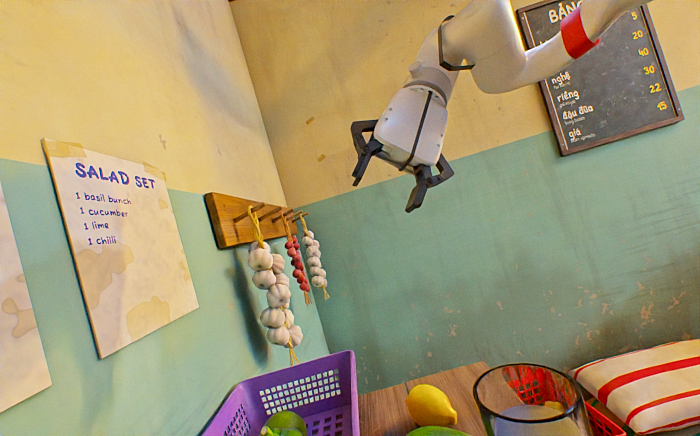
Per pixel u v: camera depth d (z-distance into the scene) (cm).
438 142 42.0
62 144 33.5
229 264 66.2
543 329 134.7
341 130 141.1
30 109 31.6
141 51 55.9
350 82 141.2
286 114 142.7
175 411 39.1
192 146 65.0
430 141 41.7
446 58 44.4
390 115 41.7
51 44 36.5
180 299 45.7
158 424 36.0
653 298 132.3
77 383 28.4
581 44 37.7
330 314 140.0
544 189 135.6
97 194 36.2
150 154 49.6
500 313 135.8
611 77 133.4
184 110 66.2
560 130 133.8
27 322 25.4
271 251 98.4
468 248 137.0
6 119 28.9
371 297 139.1
